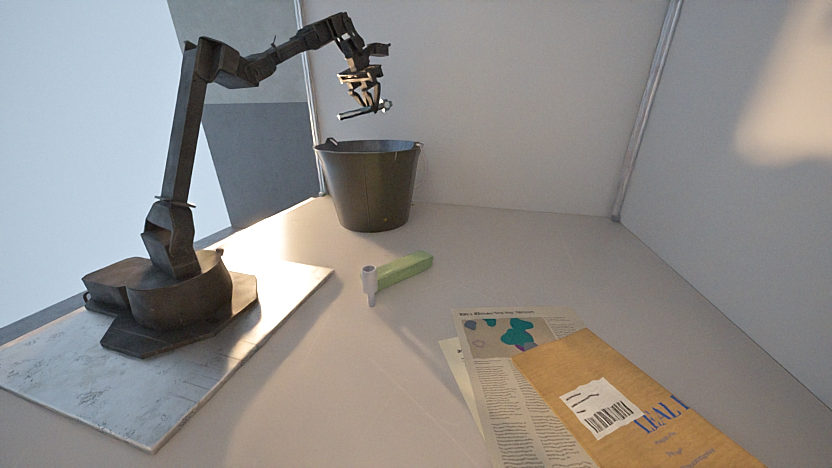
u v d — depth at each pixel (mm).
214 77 413
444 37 826
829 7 356
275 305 479
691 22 615
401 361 382
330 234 779
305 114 2326
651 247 679
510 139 882
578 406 317
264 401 330
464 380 354
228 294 473
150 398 324
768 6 439
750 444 284
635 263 620
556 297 510
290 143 2470
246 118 2491
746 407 319
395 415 314
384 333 430
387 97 938
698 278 525
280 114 2387
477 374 361
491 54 810
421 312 475
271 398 334
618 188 838
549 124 837
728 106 496
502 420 307
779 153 400
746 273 432
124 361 372
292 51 528
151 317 403
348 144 916
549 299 505
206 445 287
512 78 818
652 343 408
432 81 881
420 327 442
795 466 266
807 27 379
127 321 432
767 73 430
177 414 306
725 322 447
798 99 382
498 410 317
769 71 427
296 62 2179
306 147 2443
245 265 605
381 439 291
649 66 724
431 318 461
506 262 629
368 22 867
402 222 825
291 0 2016
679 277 567
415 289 536
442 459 274
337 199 766
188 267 422
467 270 598
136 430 291
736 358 382
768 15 437
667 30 675
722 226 484
